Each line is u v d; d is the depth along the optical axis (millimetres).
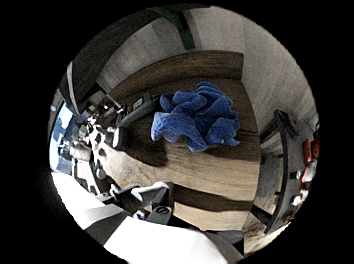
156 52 177
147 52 173
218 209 76
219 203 80
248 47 76
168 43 134
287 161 108
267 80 126
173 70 206
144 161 139
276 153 581
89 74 85
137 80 256
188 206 89
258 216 133
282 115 163
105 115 329
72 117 1708
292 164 88
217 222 66
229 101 105
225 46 115
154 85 278
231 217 63
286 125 136
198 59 155
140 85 283
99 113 409
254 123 111
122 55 143
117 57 143
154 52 176
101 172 143
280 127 166
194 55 145
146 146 152
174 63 180
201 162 113
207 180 100
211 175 101
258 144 95
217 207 78
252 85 189
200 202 88
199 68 183
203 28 67
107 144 201
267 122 324
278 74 73
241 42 74
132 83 272
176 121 82
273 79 105
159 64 187
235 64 131
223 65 149
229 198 79
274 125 222
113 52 101
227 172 96
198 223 72
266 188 421
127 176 136
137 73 221
